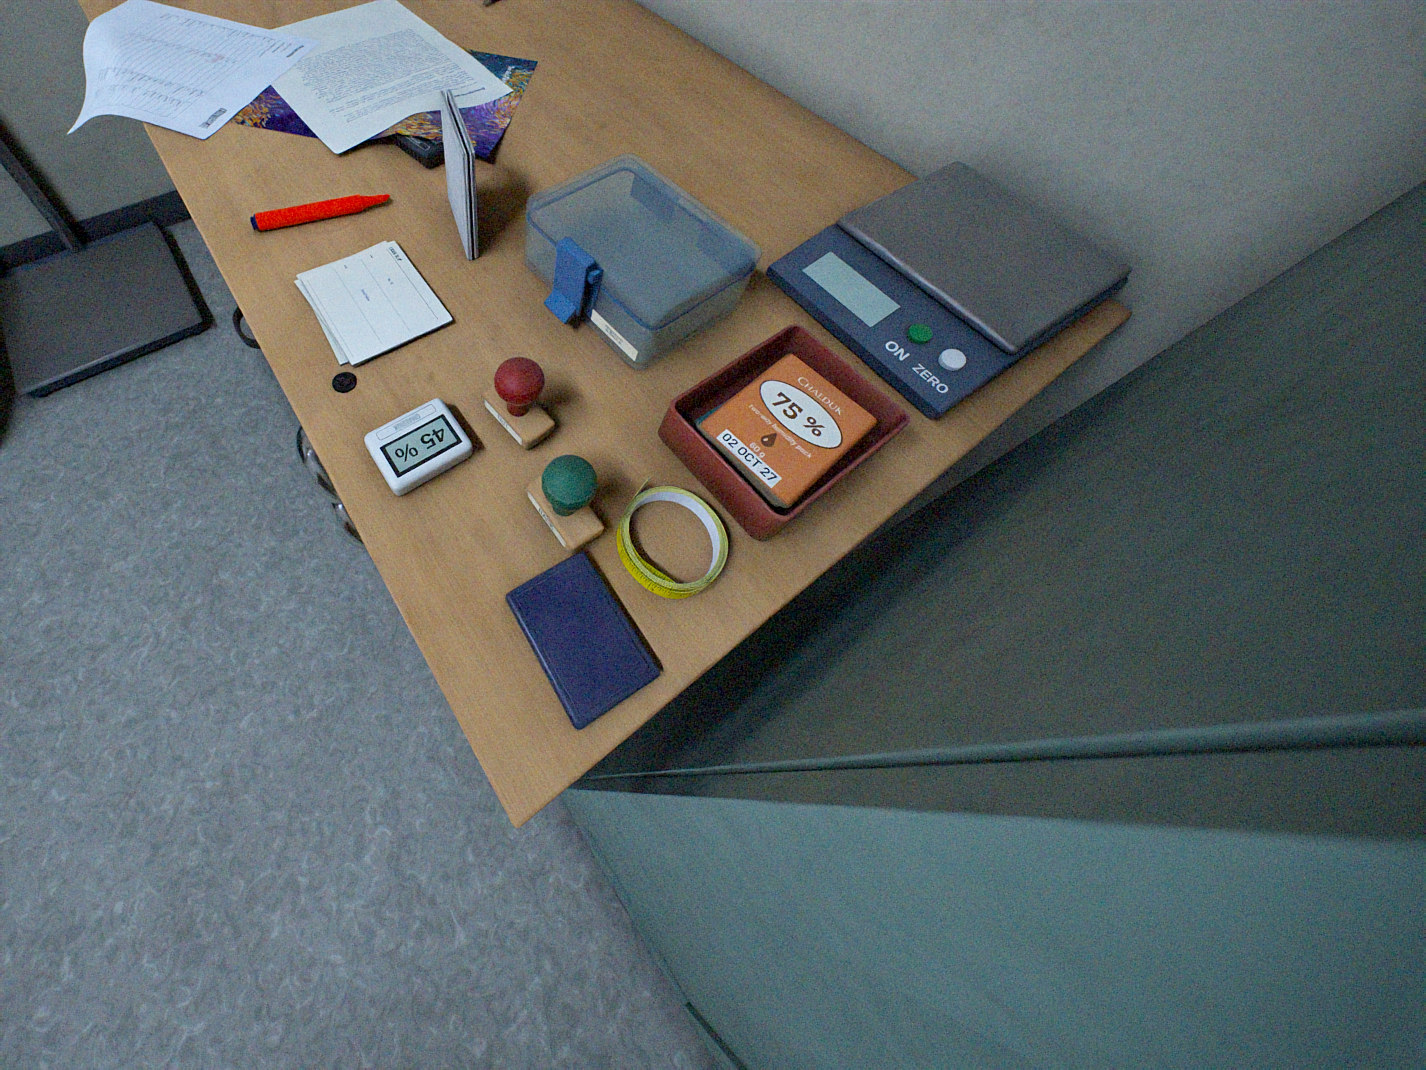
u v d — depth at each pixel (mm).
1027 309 436
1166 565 151
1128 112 451
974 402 442
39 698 1060
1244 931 82
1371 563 100
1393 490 113
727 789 261
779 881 238
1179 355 416
